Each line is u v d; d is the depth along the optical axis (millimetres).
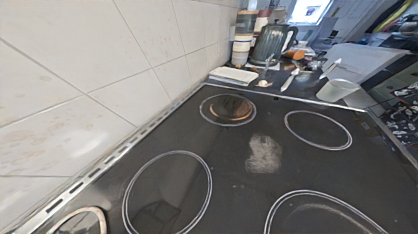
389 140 254
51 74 144
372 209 164
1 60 114
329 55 1897
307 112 331
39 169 165
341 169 207
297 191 182
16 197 156
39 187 172
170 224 155
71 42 149
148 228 152
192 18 332
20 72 125
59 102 159
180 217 160
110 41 184
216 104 368
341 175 199
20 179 153
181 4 280
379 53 1453
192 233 148
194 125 297
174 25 284
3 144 132
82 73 169
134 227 153
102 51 180
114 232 150
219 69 583
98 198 179
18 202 159
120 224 156
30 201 169
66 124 174
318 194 179
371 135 265
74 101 172
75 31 148
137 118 287
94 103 195
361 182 191
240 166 214
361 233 146
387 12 2553
